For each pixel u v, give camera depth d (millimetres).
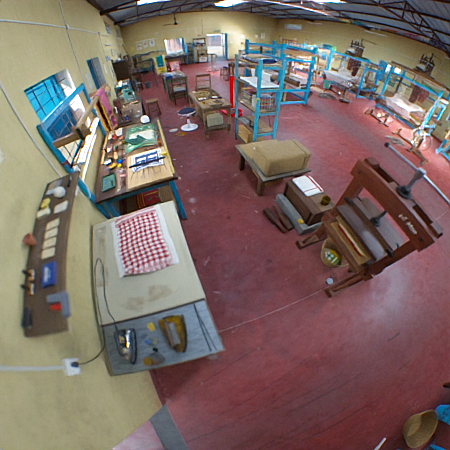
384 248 1275
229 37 8669
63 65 1175
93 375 758
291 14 5929
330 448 901
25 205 756
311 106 4792
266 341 1653
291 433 1081
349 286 1843
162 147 2067
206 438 1077
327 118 4330
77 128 1029
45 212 810
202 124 3968
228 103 3104
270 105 2452
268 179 2285
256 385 1408
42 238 742
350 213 1469
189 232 2362
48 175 1025
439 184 3015
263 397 1335
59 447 230
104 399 700
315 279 1998
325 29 5872
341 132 3898
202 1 4625
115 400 774
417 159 3511
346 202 1536
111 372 881
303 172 2382
